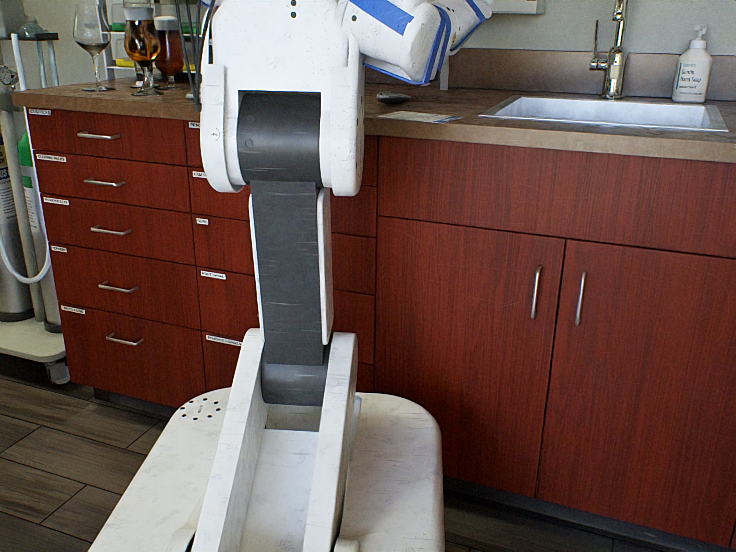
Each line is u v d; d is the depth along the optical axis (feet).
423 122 4.293
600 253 4.252
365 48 3.110
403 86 6.108
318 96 3.281
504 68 5.853
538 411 4.770
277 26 3.114
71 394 6.920
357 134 3.215
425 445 4.054
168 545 3.189
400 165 4.549
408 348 4.993
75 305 6.137
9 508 5.367
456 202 4.490
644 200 4.054
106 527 3.409
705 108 4.944
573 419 4.692
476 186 4.404
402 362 5.052
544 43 5.717
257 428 3.887
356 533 3.377
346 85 3.108
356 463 3.889
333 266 5.000
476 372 4.850
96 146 5.448
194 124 5.040
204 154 3.205
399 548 3.287
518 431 4.882
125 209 5.551
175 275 5.586
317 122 3.178
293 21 3.103
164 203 5.384
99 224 5.709
